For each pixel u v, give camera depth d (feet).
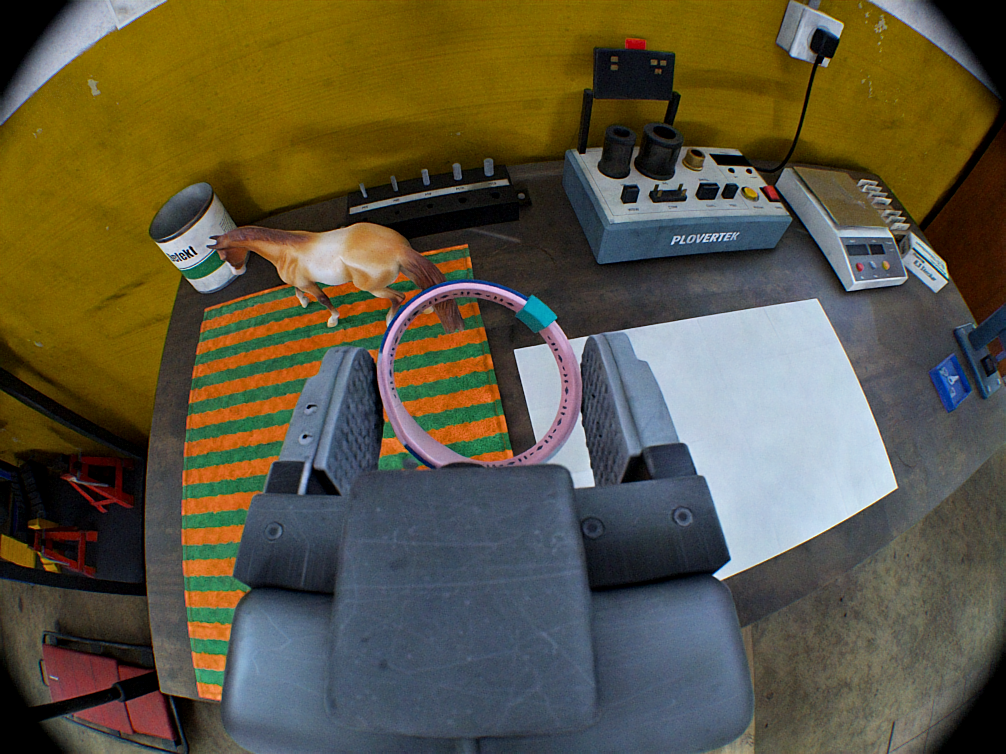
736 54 1.353
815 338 1.384
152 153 1.237
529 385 1.325
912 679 2.537
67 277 1.549
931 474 1.107
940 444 1.157
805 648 3.048
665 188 1.420
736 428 1.243
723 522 1.118
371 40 1.173
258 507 0.246
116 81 0.867
